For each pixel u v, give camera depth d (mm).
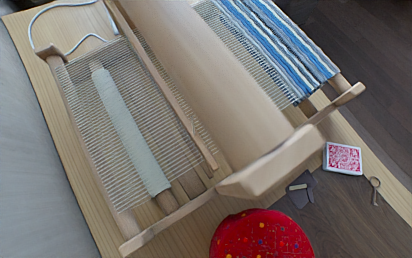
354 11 1617
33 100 435
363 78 1387
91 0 561
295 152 111
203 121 136
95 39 512
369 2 1658
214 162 217
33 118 398
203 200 327
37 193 300
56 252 273
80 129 311
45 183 328
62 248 286
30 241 250
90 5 554
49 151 389
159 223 313
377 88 1363
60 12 541
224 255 286
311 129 116
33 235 257
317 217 384
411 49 1493
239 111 119
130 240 255
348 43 1493
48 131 425
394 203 398
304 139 113
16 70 442
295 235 299
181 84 140
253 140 115
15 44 499
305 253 290
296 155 110
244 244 291
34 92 458
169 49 140
